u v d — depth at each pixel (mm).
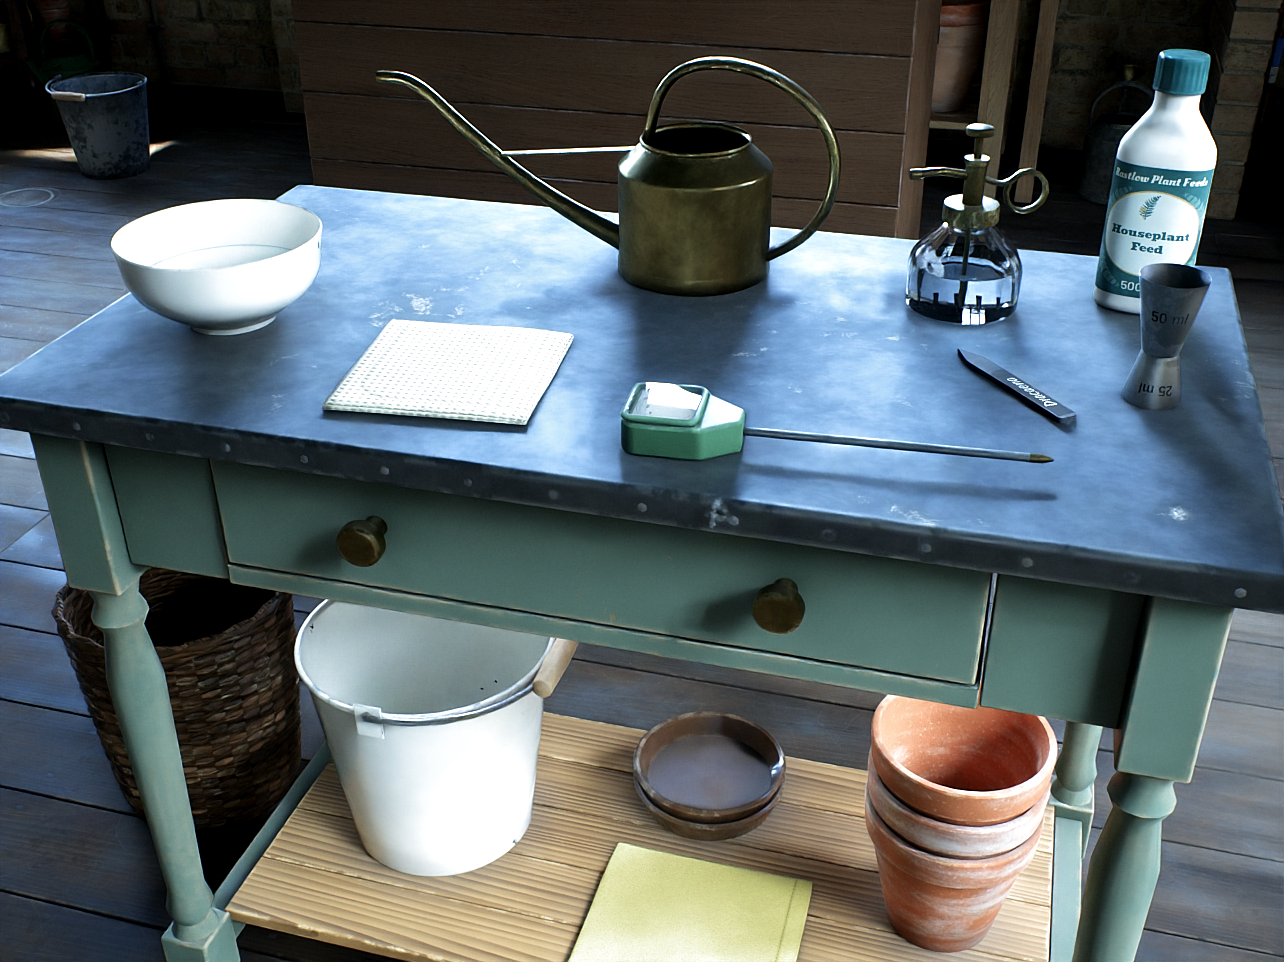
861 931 1305
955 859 1189
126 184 3890
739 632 955
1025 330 1086
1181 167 1042
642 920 1310
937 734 1293
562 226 1298
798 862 1381
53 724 1878
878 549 851
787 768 1500
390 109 2332
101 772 1794
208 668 1557
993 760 1281
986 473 892
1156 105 1042
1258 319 3031
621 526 938
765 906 1324
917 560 848
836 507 856
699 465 903
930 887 1217
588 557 959
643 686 1940
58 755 1823
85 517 1057
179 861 1253
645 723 1871
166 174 3966
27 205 3738
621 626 981
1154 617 845
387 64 2294
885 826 1223
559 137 2273
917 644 919
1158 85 1032
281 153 4135
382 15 2254
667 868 1368
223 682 1579
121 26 4792
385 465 925
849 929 1307
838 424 951
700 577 941
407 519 987
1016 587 884
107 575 1081
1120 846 947
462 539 982
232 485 1017
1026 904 1332
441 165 2357
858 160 2155
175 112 4534
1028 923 1312
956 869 1187
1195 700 866
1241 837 1682
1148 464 901
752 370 1026
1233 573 795
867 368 1028
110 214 3676
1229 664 1976
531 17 2187
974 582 883
